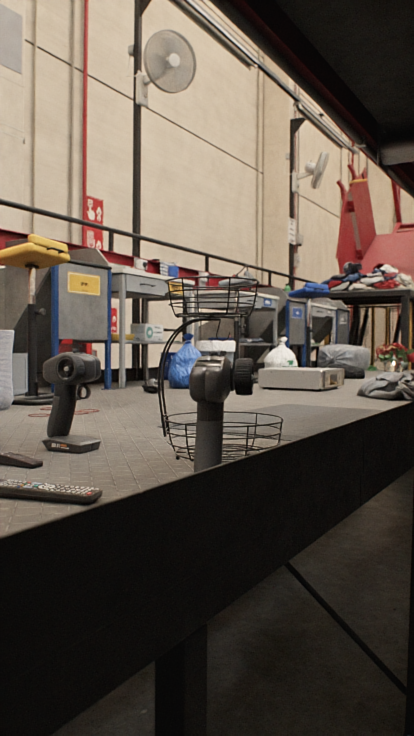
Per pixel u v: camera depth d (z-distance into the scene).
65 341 5.880
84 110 6.204
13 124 4.885
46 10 5.781
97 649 0.589
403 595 3.283
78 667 0.566
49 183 5.898
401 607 3.128
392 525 4.604
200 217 8.321
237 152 9.190
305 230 11.608
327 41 0.878
